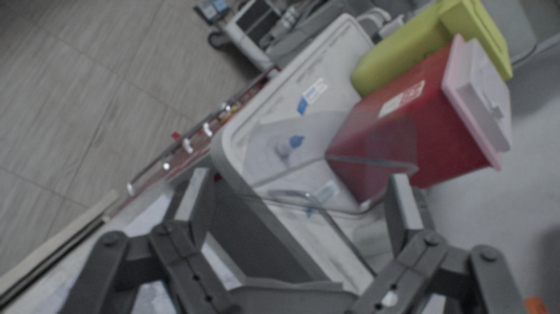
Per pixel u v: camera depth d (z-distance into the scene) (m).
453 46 0.772
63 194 1.382
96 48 1.703
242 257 0.920
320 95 0.909
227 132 0.657
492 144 0.665
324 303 0.120
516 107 1.324
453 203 1.101
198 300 0.114
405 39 0.917
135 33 1.882
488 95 0.660
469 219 0.992
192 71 2.040
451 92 0.629
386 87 0.904
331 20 1.887
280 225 0.668
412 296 0.114
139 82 1.790
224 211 0.856
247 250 0.897
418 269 0.129
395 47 0.935
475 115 0.652
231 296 0.115
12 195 1.267
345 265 0.740
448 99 0.637
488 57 0.842
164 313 0.511
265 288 0.125
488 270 0.128
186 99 1.941
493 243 0.861
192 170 0.808
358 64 1.072
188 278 0.121
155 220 0.555
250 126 0.712
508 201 0.946
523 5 1.094
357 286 0.740
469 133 0.651
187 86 1.978
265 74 1.058
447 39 0.862
